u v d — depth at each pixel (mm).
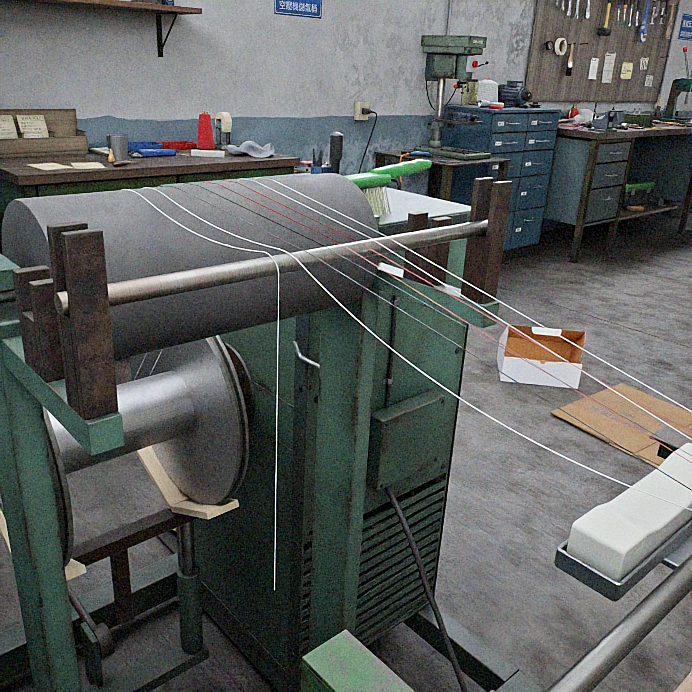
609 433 2458
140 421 1055
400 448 1182
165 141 3189
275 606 1265
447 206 1177
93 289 426
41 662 733
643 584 1756
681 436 573
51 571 676
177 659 1330
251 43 3318
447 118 3963
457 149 4056
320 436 981
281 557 1207
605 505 377
